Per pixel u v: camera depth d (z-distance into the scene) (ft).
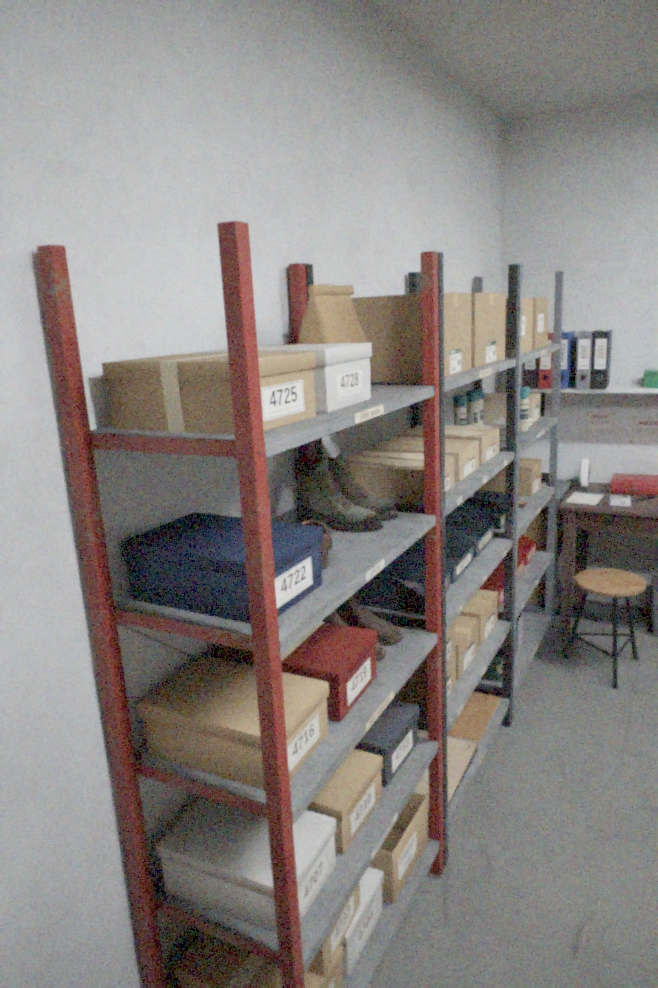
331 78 7.005
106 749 4.925
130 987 5.342
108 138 4.525
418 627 7.492
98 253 4.524
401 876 6.639
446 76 9.849
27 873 4.393
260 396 3.696
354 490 6.361
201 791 4.701
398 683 5.855
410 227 9.103
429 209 9.654
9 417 4.032
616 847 7.674
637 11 8.033
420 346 6.453
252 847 5.139
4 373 3.982
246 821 5.407
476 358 7.618
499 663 10.184
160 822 5.511
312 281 6.638
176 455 5.351
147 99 4.804
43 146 4.097
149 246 4.927
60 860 4.626
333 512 6.093
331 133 7.088
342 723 5.296
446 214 10.275
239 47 5.658
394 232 8.662
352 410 4.798
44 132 4.096
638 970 6.260
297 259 6.692
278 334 6.495
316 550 4.770
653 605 12.180
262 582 3.869
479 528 9.325
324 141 6.976
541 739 9.636
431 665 6.799
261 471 3.759
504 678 9.778
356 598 7.412
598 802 8.375
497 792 8.634
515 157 12.626
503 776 8.921
